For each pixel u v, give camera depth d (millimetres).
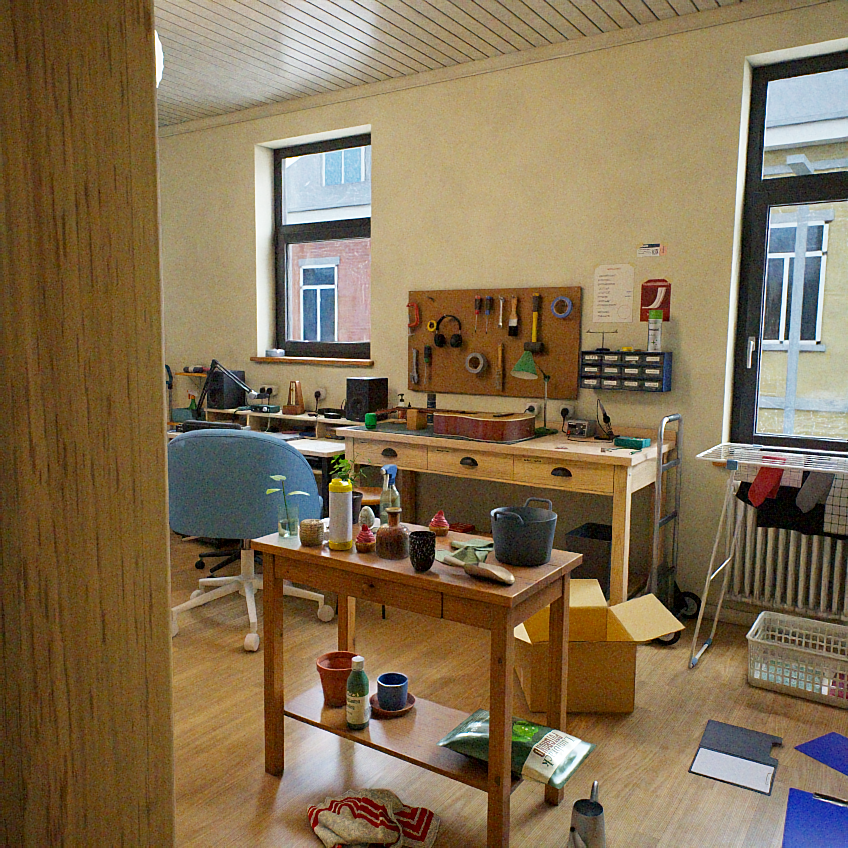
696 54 3678
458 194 4449
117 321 190
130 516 198
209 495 3395
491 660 1969
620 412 4031
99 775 196
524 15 3662
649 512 3993
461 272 4483
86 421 185
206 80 4656
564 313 4058
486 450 3716
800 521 3263
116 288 190
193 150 5625
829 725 2822
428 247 4592
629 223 3920
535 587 2005
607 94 3926
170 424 5623
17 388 171
